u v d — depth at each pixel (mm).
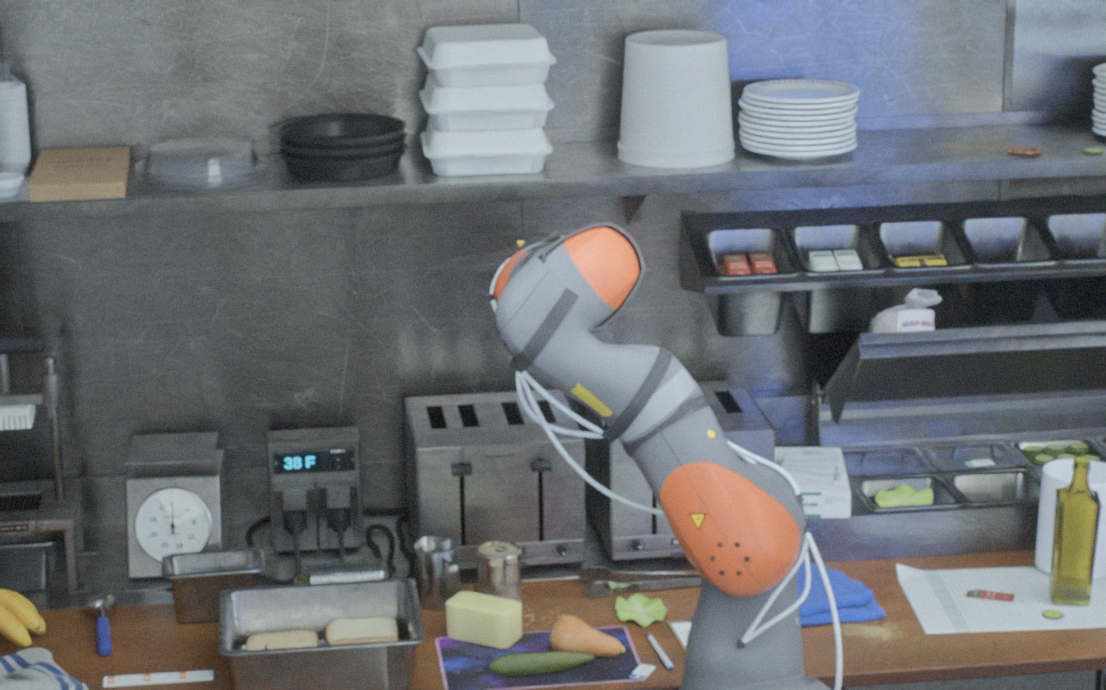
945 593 4008
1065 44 4364
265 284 4299
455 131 4000
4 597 3840
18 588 4066
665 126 4051
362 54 4203
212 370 4331
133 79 4164
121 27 4136
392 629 3787
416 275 4330
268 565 4180
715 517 3157
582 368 3196
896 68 4336
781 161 4103
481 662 3759
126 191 3948
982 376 4345
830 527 4139
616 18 4244
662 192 4022
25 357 4279
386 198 3963
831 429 4468
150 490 4131
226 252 4273
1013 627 3864
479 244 4329
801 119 4062
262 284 4298
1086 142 4222
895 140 4265
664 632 3867
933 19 4319
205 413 4353
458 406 4275
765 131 4153
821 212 4380
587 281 3184
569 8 4228
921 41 4328
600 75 4269
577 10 4230
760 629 3239
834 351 4477
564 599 4009
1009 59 4355
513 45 3969
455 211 4306
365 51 4202
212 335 4313
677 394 3205
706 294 4154
